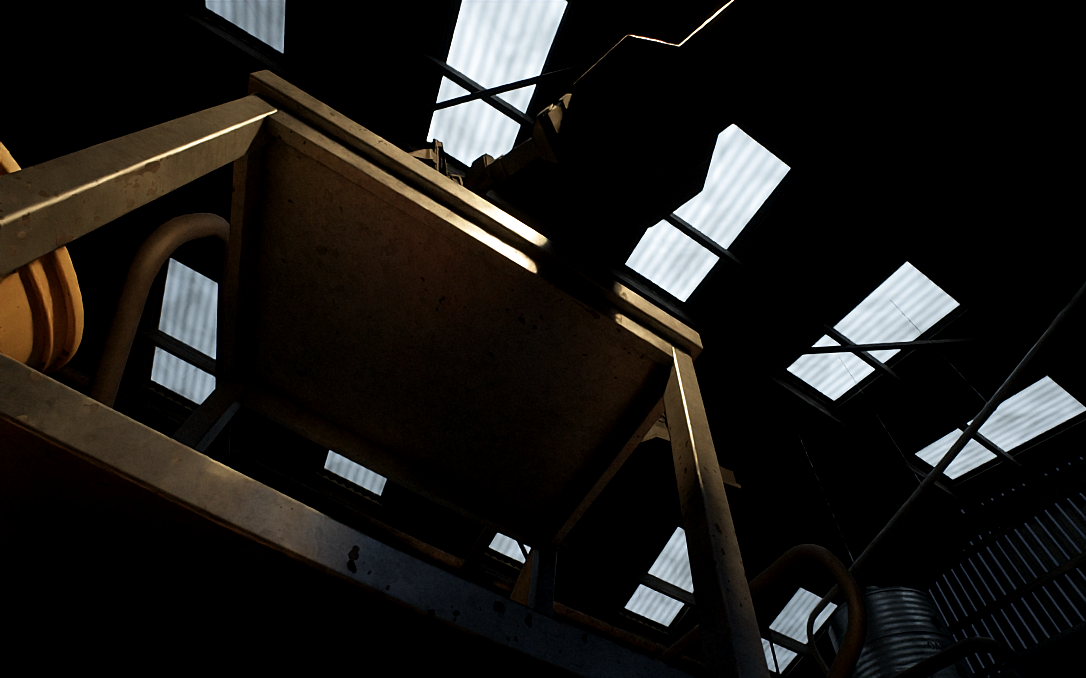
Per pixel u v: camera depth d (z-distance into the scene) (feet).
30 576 1.038
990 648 6.130
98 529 0.870
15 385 0.760
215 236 3.986
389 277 2.228
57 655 1.315
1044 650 18.391
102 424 0.794
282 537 0.831
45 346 1.326
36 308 1.238
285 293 2.345
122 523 0.844
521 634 0.937
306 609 0.920
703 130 1.864
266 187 2.058
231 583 0.907
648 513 3.085
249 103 1.751
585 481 2.752
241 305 2.298
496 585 6.935
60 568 0.990
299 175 2.012
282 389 2.701
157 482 0.782
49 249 1.063
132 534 0.861
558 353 2.342
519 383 2.468
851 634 4.618
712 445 1.780
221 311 4.660
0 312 1.151
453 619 0.890
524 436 2.660
